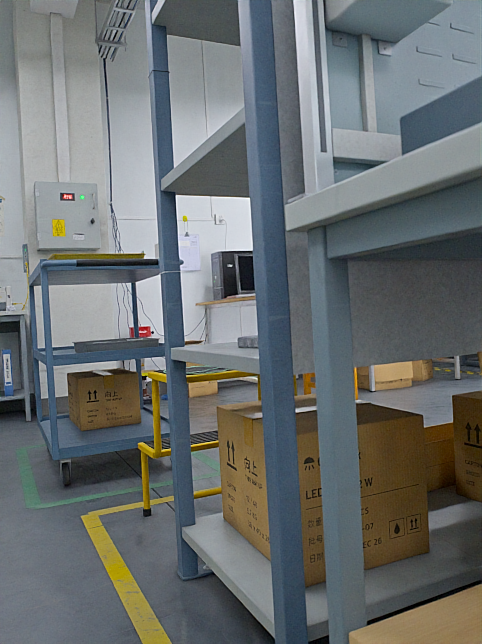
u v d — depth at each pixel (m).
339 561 0.717
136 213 4.515
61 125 3.866
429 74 0.835
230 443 1.255
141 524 1.675
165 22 1.280
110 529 1.647
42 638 1.082
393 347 0.921
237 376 1.482
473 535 1.150
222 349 1.119
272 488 0.838
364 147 0.757
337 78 0.764
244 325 4.912
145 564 1.396
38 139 3.842
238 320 4.888
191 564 1.308
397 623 0.728
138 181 4.525
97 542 1.551
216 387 4.403
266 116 0.824
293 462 0.836
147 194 4.556
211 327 4.701
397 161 0.543
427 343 0.953
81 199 3.818
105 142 4.415
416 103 0.823
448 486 1.471
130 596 1.233
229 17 1.275
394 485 1.052
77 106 3.957
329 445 0.722
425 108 0.661
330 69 0.759
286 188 0.839
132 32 4.518
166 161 1.295
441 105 0.638
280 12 0.839
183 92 4.699
